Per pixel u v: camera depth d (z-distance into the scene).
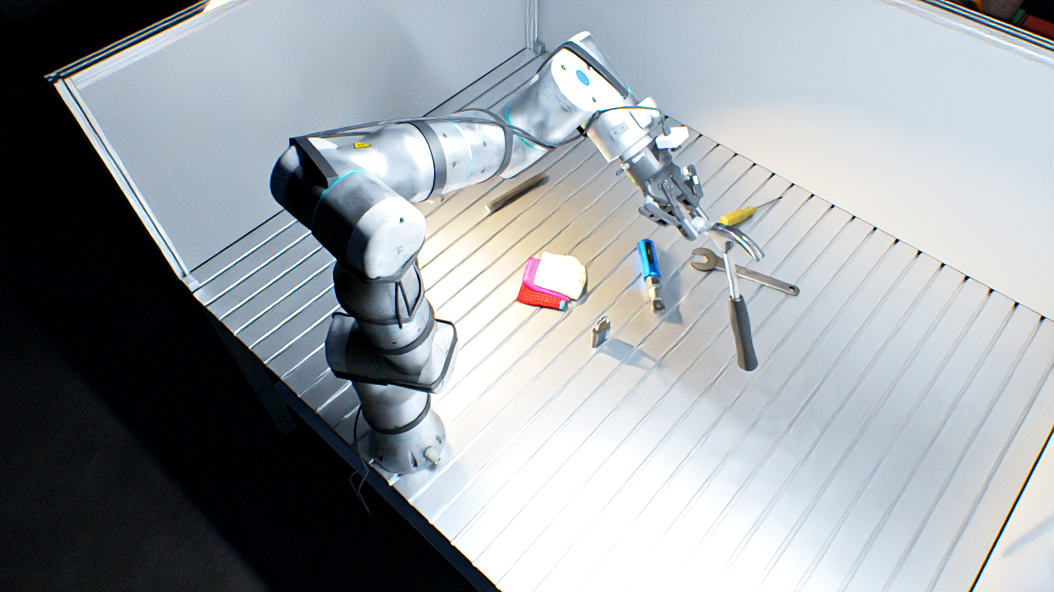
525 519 1.410
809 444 1.504
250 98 1.634
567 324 1.683
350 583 2.141
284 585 2.138
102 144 1.407
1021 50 1.363
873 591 1.332
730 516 1.414
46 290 2.784
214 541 2.214
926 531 1.397
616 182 1.962
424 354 1.109
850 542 1.384
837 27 1.607
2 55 3.663
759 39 1.758
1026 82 1.417
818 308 1.710
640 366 1.616
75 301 2.753
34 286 2.796
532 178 1.942
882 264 1.790
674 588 1.334
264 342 1.654
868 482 1.468
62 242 2.928
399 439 1.375
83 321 2.699
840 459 1.497
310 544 2.208
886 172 1.745
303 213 0.842
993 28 1.374
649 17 1.946
